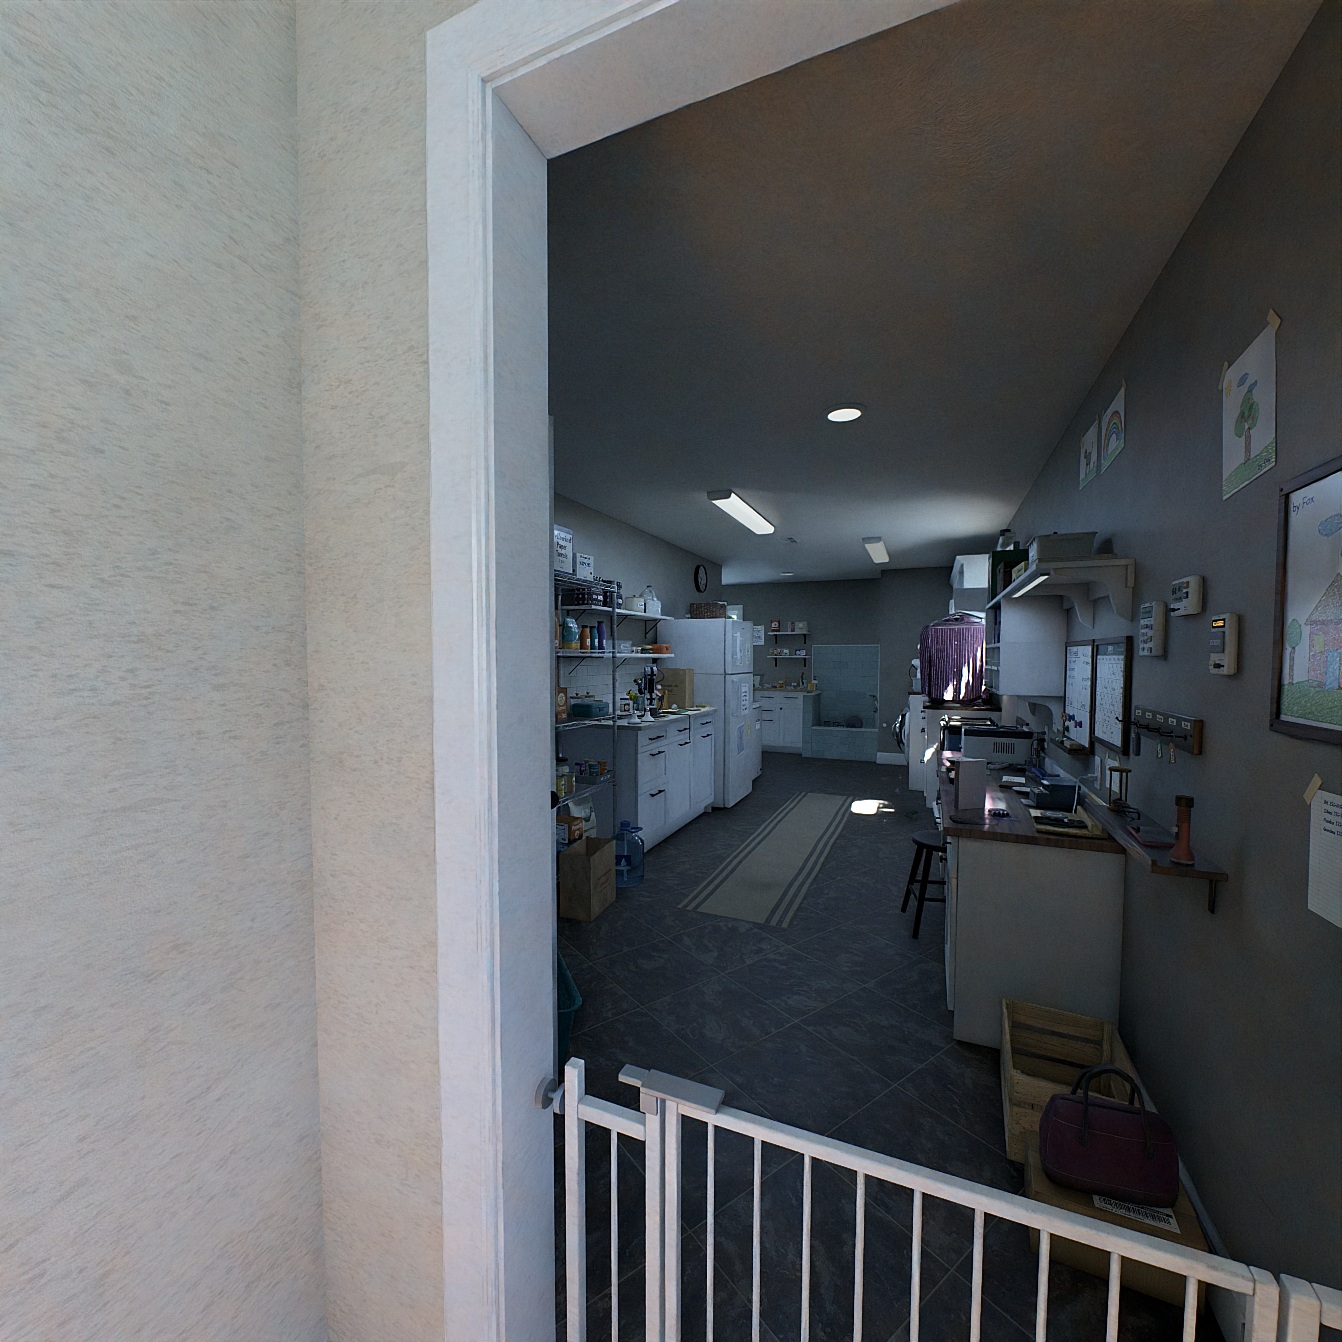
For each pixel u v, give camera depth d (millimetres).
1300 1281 548
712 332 2006
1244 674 1198
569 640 3450
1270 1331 547
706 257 1626
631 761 3842
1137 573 1832
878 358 2178
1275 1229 1043
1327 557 933
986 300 1817
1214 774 1315
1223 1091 1239
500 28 715
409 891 846
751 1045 2076
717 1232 1396
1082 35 1032
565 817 3499
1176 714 1483
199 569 774
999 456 3239
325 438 879
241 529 821
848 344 2080
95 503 675
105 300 678
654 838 4077
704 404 2583
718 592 7080
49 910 645
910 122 1208
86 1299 676
